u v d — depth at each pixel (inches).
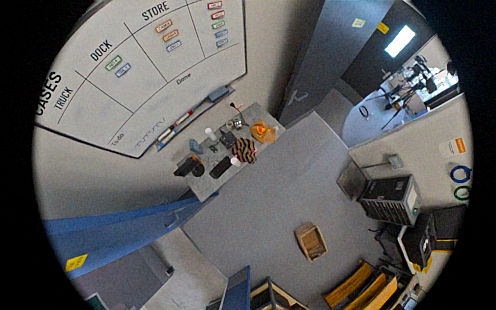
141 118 16.48
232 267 55.33
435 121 15.80
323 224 61.18
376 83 53.12
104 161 14.72
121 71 8.62
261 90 39.81
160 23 7.78
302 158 70.49
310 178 67.72
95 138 10.70
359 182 63.67
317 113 78.11
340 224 60.71
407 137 30.36
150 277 37.69
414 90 39.07
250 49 21.75
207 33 13.12
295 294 49.63
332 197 64.89
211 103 25.26
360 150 60.62
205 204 58.46
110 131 12.64
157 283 37.97
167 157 31.49
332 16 11.24
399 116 82.63
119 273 24.93
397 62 32.22
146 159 25.02
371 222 59.65
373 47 38.29
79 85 4.94
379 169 54.11
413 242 22.74
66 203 8.31
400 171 40.43
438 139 16.56
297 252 57.50
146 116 17.08
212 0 8.77
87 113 7.73
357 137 74.45
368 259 52.48
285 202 64.65
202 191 35.68
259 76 32.40
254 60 25.53
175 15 8.08
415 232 24.85
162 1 5.59
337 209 63.06
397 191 36.64
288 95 32.42
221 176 36.83
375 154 52.17
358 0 7.75
